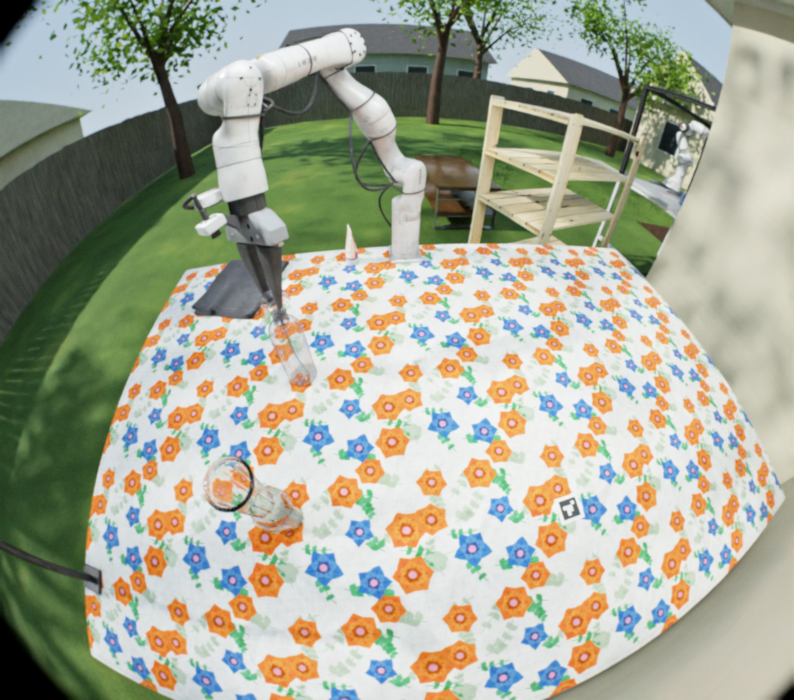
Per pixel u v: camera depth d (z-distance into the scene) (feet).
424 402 2.096
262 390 2.047
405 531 1.479
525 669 0.877
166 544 1.138
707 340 4.055
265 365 2.208
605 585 1.191
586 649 0.910
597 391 2.221
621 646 0.869
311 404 2.012
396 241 3.135
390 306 2.772
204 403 1.901
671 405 2.120
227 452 1.675
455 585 1.267
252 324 2.505
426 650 0.991
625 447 1.863
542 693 0.741
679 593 1.021
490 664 0.921
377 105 1.894
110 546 0.952
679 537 1.317
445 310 2.780
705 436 1.874
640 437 1.915
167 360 2.124
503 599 1.202
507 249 3.671
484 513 1.570
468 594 1.230
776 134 1.696
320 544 1.374
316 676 0.807
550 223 4.653
